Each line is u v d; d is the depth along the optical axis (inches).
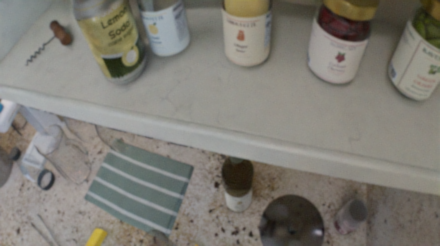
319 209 26.79
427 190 8.85
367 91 10.92
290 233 24.91
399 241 17.05
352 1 7.99
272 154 10.15
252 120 10.66
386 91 10.81
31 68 14.87
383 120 9.97
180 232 27.07
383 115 10.11
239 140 10.11
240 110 11.00
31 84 13.88
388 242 18.90
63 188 31.14
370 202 25.20
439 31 7.23
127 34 10.70
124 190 30.14
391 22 13.61
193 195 29.31
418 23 7.99
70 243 26.93
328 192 27.71
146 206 28.80
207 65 12.73
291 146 9.64
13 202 30.34
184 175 30.46
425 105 10.13
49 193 30.85
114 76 11.81
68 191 30.85
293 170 29.72
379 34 13.16
